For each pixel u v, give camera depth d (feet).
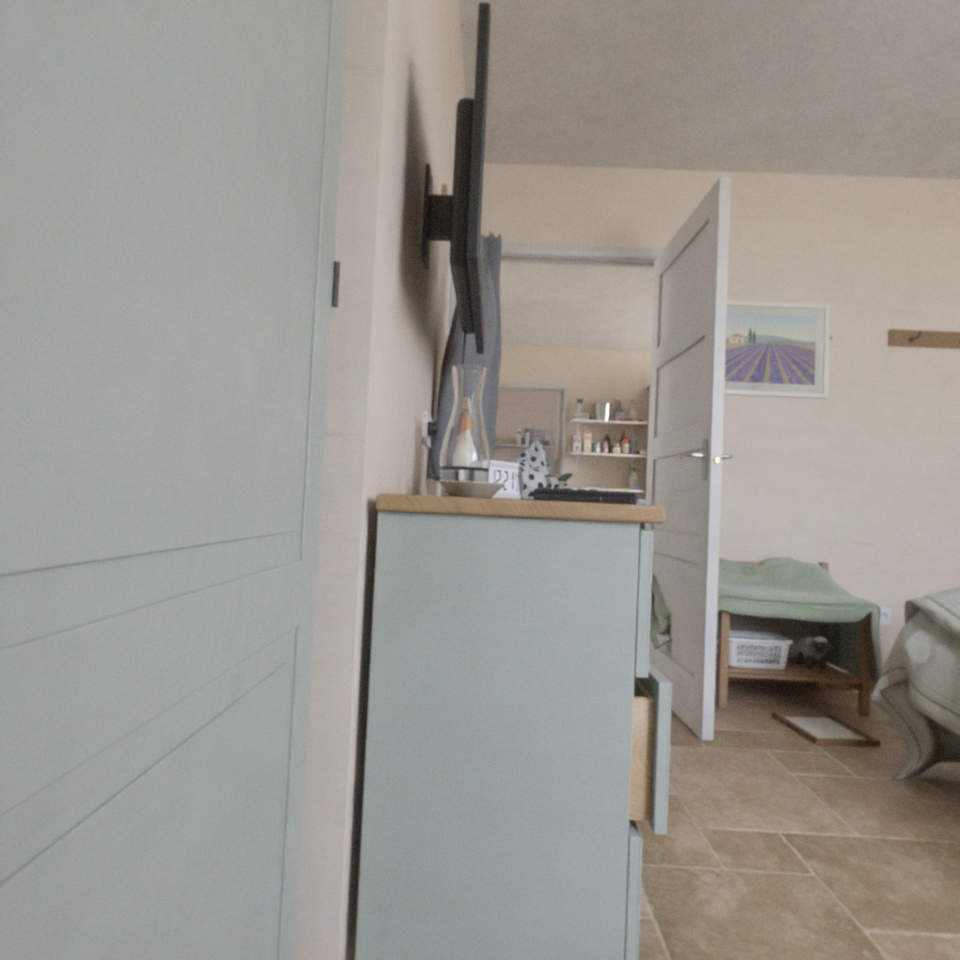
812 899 4.905
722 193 8.387
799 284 11.296
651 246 11.374
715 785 6.868
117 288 1.356
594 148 10.853
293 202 2.455
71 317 1.215
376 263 3.434
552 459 30.938
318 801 3.281
